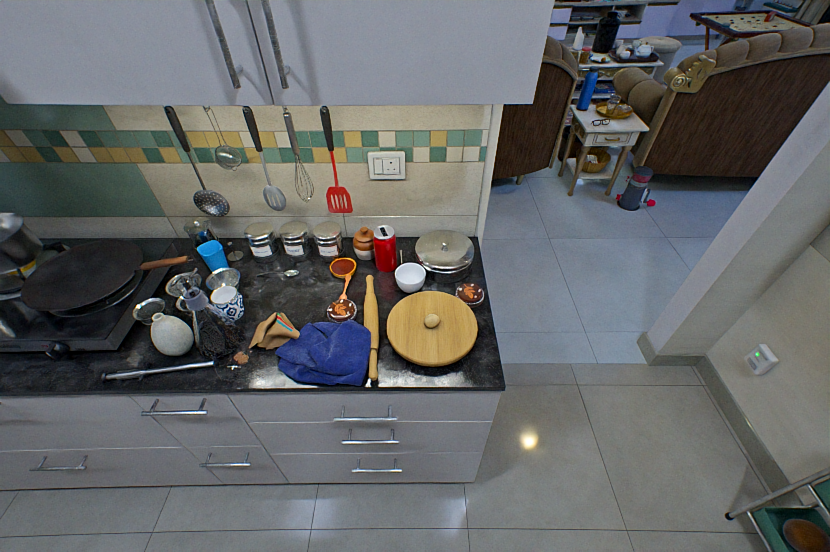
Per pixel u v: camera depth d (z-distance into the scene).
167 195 1.269
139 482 1.492
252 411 1.086
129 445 1.245
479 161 1.182
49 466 1.362
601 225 2.803
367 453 1.307
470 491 1.585
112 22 0.645
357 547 1.457
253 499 1.574
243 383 0.983
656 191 3.100
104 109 1.077
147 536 1.494
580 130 2.791
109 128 1.113
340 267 1.258
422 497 1.571
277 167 1.196
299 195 1.267
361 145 1.145
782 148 1.289
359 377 0.959
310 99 0.728
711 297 1.634
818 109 1.182
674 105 2.572
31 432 1.168
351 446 1.264
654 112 2.782
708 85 2.463
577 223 2.822
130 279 1.116
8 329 1.010
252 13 0.634
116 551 1.464
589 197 3.053
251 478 1.475
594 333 2.133
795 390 1.492
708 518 1.521
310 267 1.279
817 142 1.183
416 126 1.104
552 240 2.691
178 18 0.640
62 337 0.990
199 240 1.226
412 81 0.705
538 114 2.605
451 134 1.121
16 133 1.127
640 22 5.679
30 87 0.719
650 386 1.909
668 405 1.840
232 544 1.470
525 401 1.856
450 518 1.519
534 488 1.592
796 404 1.489
